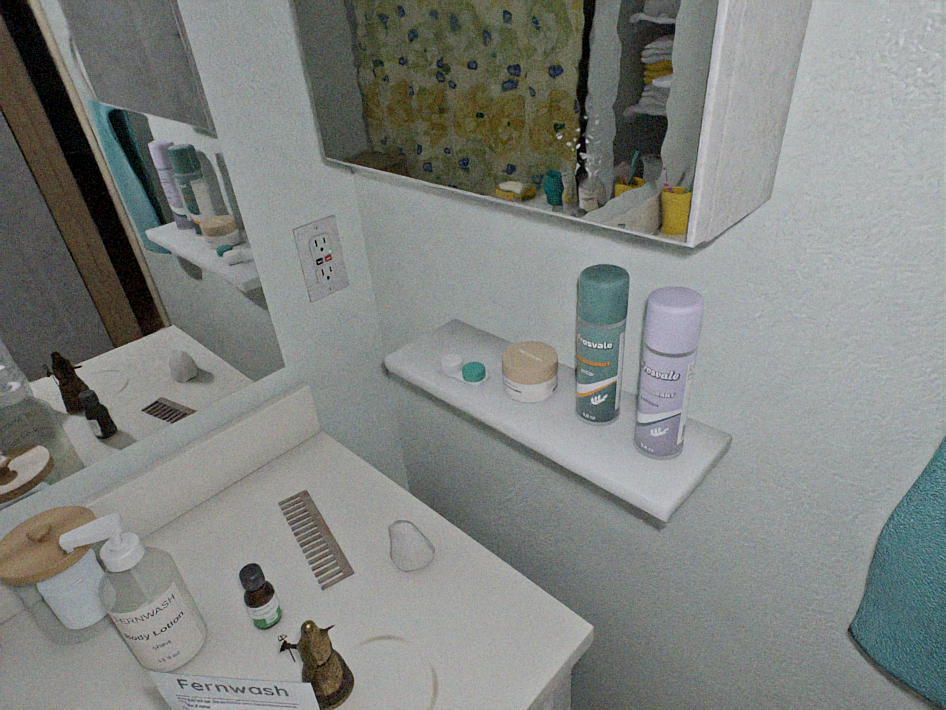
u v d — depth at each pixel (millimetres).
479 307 809
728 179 416
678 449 590
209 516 831
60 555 635
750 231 512
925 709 602
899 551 477
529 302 737
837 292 486
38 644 689
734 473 635
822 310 500
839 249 471
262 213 800
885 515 541
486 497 1019
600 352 590
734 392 592
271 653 657
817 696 694
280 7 731
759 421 587
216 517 828
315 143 821
